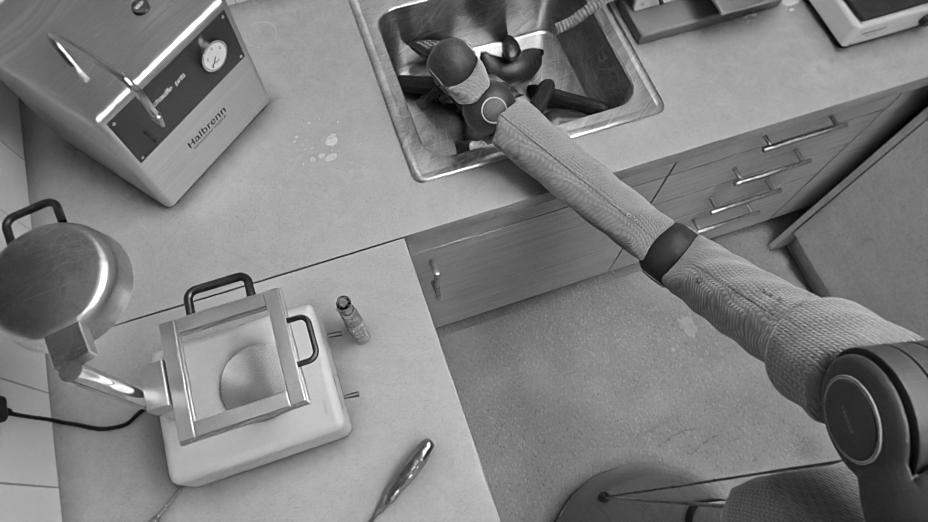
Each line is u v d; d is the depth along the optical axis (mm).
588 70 1384
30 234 722
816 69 1246
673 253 1084
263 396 894
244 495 947
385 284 1073
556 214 1354
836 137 1499
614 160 1166
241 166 1156
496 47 1473
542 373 1938
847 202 1699
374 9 1291
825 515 720
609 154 1171
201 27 946
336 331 1042
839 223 1751
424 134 1384
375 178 1148
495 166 1159
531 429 1876
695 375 1939
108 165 1095
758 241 2107
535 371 1940
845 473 774
